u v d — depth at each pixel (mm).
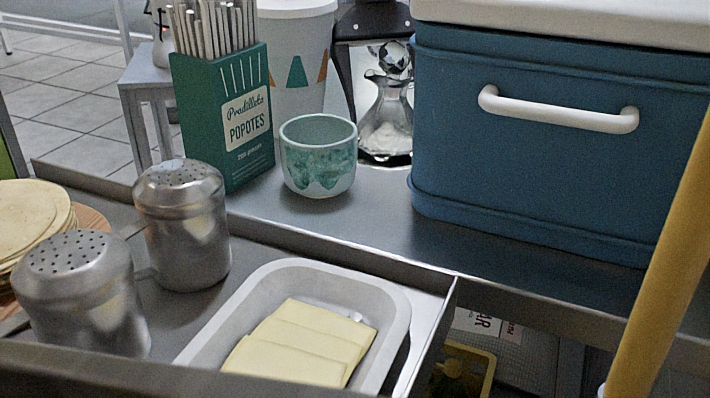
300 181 587
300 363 384
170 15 539
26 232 454
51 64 3527
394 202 603
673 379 632
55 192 512
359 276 445
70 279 330
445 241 543
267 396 153
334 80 924
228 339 399
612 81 426
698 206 229
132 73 1485
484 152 506
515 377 1078
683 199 234
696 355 442
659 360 275
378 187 629
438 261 516
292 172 586
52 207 486
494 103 443
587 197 487
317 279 452
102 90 3153
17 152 1710
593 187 480
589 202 489
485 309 507
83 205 548
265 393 154
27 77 3322
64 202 497
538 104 434
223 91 557
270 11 619
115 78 3320
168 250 436
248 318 419
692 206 230
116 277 345
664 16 396
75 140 2607
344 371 379
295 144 566
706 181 223
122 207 571
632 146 449
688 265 242
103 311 346
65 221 474
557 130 468
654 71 414
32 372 199
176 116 2752
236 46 564
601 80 429
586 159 470
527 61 448
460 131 505
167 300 454
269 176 649
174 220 419
